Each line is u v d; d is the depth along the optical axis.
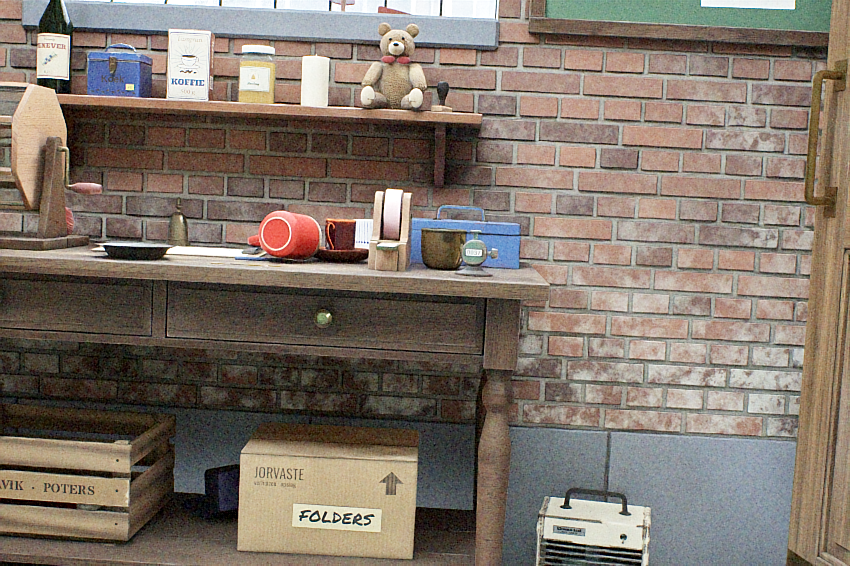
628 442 2.450
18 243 1.962
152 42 2.414
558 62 2.389
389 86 2.285
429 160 2.422
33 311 1.880
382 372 2.466
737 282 2.421
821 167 2.121
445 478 2.471
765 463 2.444
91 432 2.285
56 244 2.024
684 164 2.399
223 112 2.276
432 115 2.238
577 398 2.452
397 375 2.460
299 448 2.040
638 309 2.429
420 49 2.397
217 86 2.420
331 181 2.433
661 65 2.383
